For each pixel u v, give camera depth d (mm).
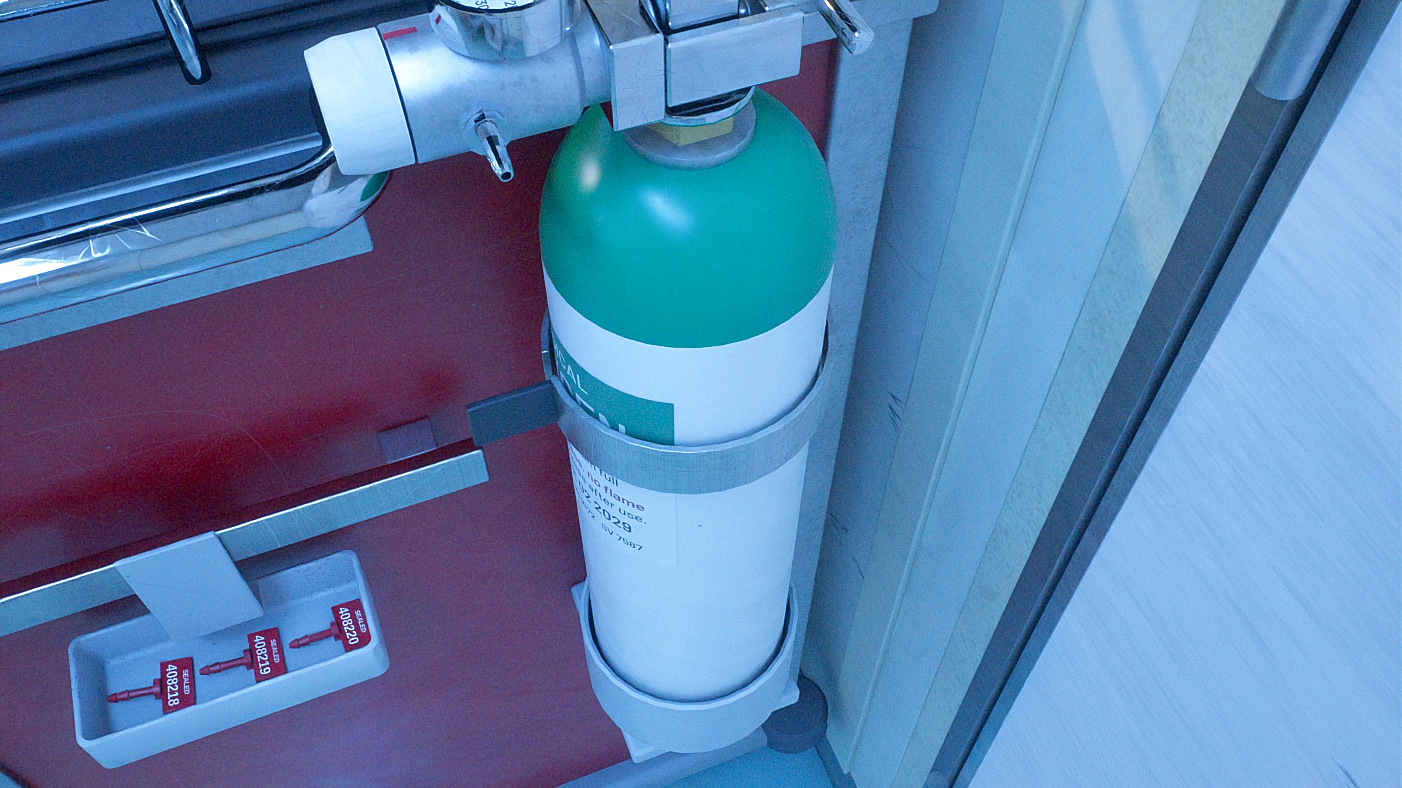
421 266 473
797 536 768
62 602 499
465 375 534
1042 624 615
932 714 803
